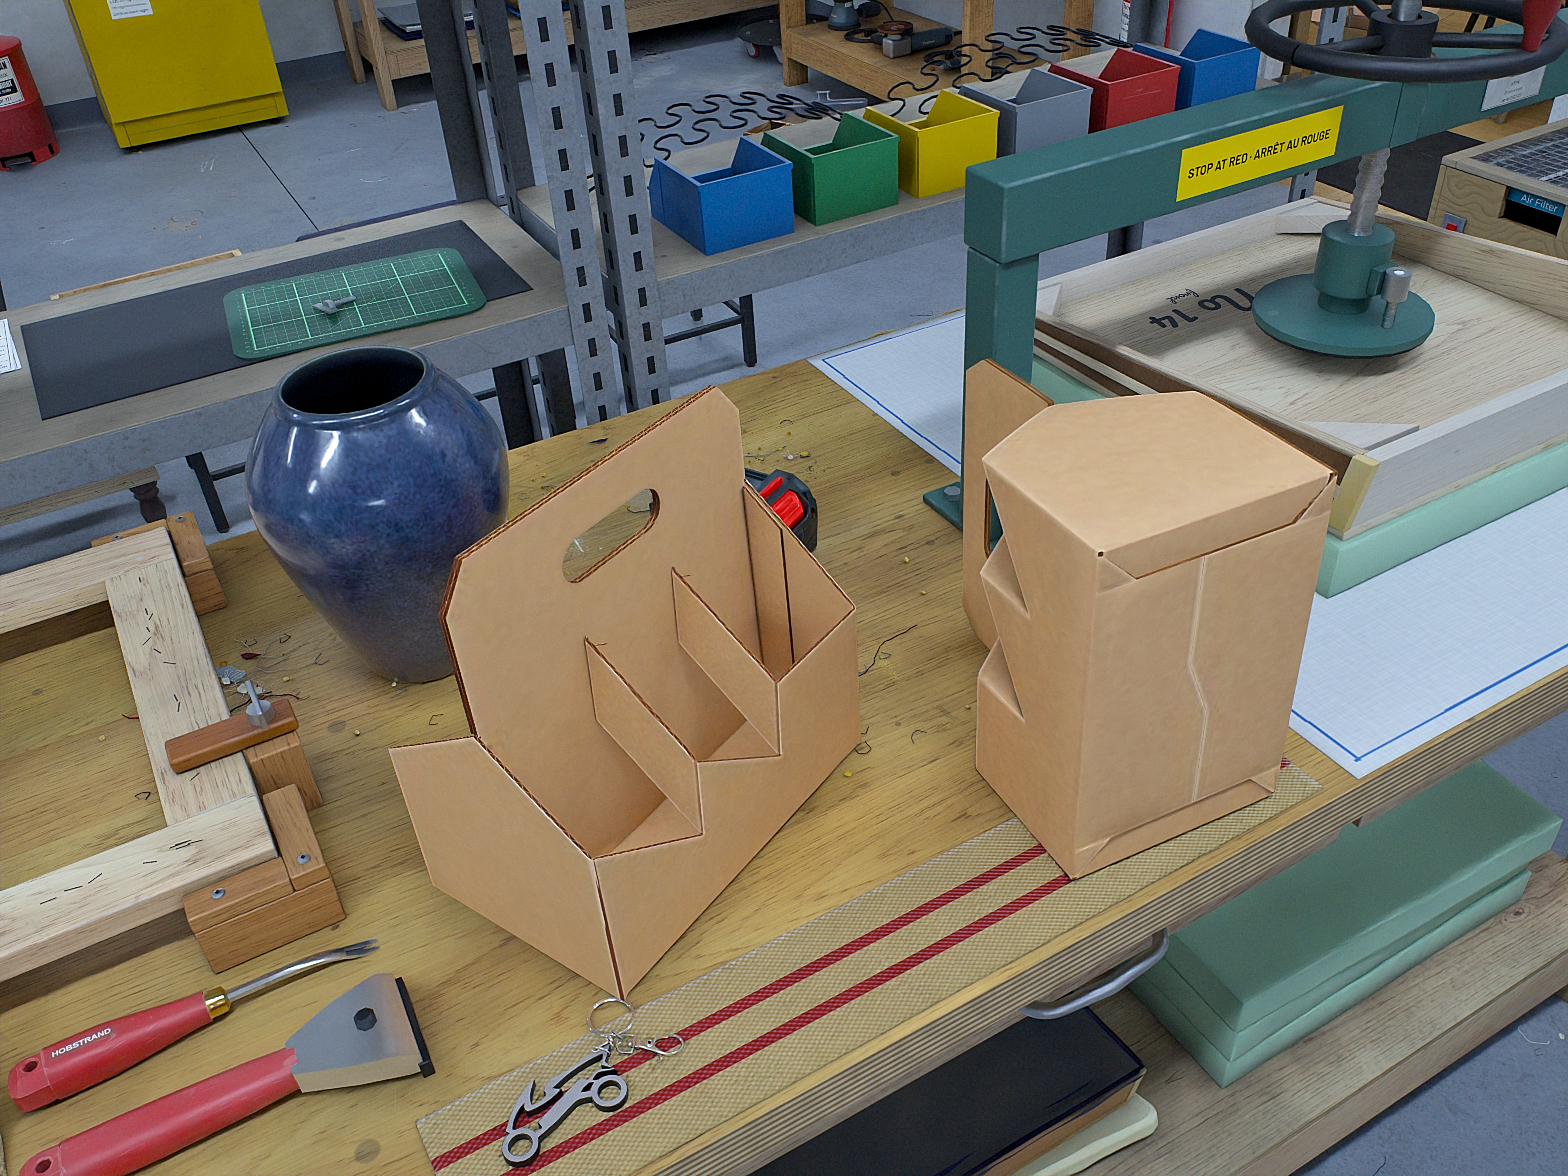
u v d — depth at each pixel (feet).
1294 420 3.435
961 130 4.789
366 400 3.344
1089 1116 4.398
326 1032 2.458
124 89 15.274
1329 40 5.354
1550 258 4.196
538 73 3.832
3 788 3.142
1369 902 4.686
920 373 4.550
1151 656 2.474
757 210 4.533
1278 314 4.052
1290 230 4.819
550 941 2.627
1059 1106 4.279
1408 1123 5.278
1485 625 3.344
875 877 2.796
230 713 3.317
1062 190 3.161
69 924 2.549
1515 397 3.425
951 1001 2.543
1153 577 2.363
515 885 2.592
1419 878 4.760
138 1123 2.330
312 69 17.691
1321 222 4.776
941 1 16.220
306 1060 2.416
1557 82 3.908
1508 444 3.537
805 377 4.575
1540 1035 5.559
